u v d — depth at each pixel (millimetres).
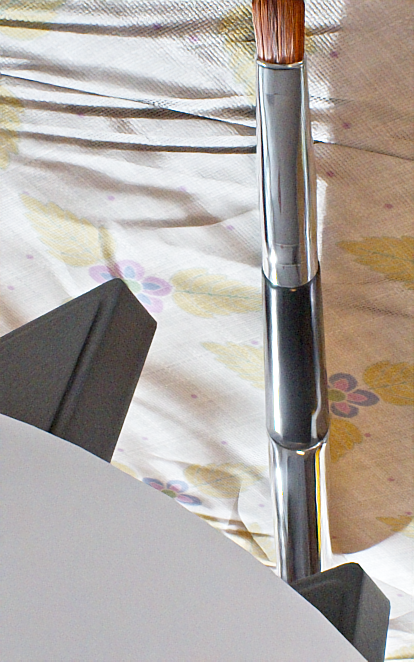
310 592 118
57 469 75
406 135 182
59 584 69
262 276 197
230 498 260
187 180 196
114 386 98
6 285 223
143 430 248
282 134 174
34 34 180
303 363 208
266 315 203
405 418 231
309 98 172
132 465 258
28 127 194
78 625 67
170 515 77
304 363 208
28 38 181
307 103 172
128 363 101
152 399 240
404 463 241
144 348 103
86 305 105
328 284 208
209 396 236
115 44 179
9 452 74
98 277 217
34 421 95
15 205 208
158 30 176
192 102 185
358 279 206
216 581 75
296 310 198
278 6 161
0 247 216
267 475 252
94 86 186
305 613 80
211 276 212
